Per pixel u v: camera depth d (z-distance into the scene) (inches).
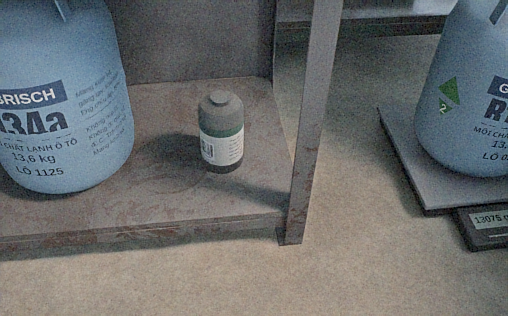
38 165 28.71
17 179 30.55
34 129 26.60
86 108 27.33
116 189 32.85
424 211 35.94
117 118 30.17
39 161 28.46
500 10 27.84
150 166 34.44
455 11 31.55
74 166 29.41
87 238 31.06
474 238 33.61
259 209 31.86
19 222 30.70
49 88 25.06
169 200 32.26
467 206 35.79
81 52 25.24
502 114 30.89
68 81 25.47
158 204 32.00
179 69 40.79
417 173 37.01
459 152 34.41
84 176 30.36
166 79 41.36
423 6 45.96
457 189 35.92
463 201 35.09
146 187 33.03
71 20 24.60
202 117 30.77
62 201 32.01
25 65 23.84
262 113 38.80
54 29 24.00
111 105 29.00
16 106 25.30
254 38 39.55
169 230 31.58
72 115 26.94
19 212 31.28
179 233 31.97
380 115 42.18
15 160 28.73
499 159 33.69
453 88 32.21
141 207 31.79
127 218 31.13
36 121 26.21
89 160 29.76
